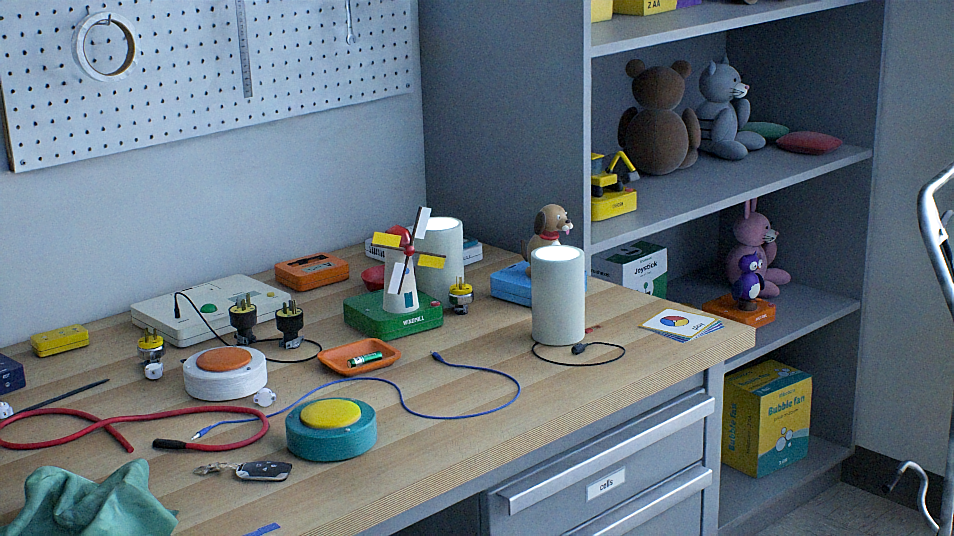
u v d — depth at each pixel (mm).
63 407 1680
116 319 1977
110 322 1966
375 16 2180
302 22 2082
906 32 2576
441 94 2279
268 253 2170
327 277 2086
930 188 2155
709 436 1909
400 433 1580
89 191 1921
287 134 2141
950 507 2228
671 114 2471
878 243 2744
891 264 2734
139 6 1881
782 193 2868
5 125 1797
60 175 1883
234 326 1846
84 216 1925
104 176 1932
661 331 1859
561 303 1799
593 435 1728
